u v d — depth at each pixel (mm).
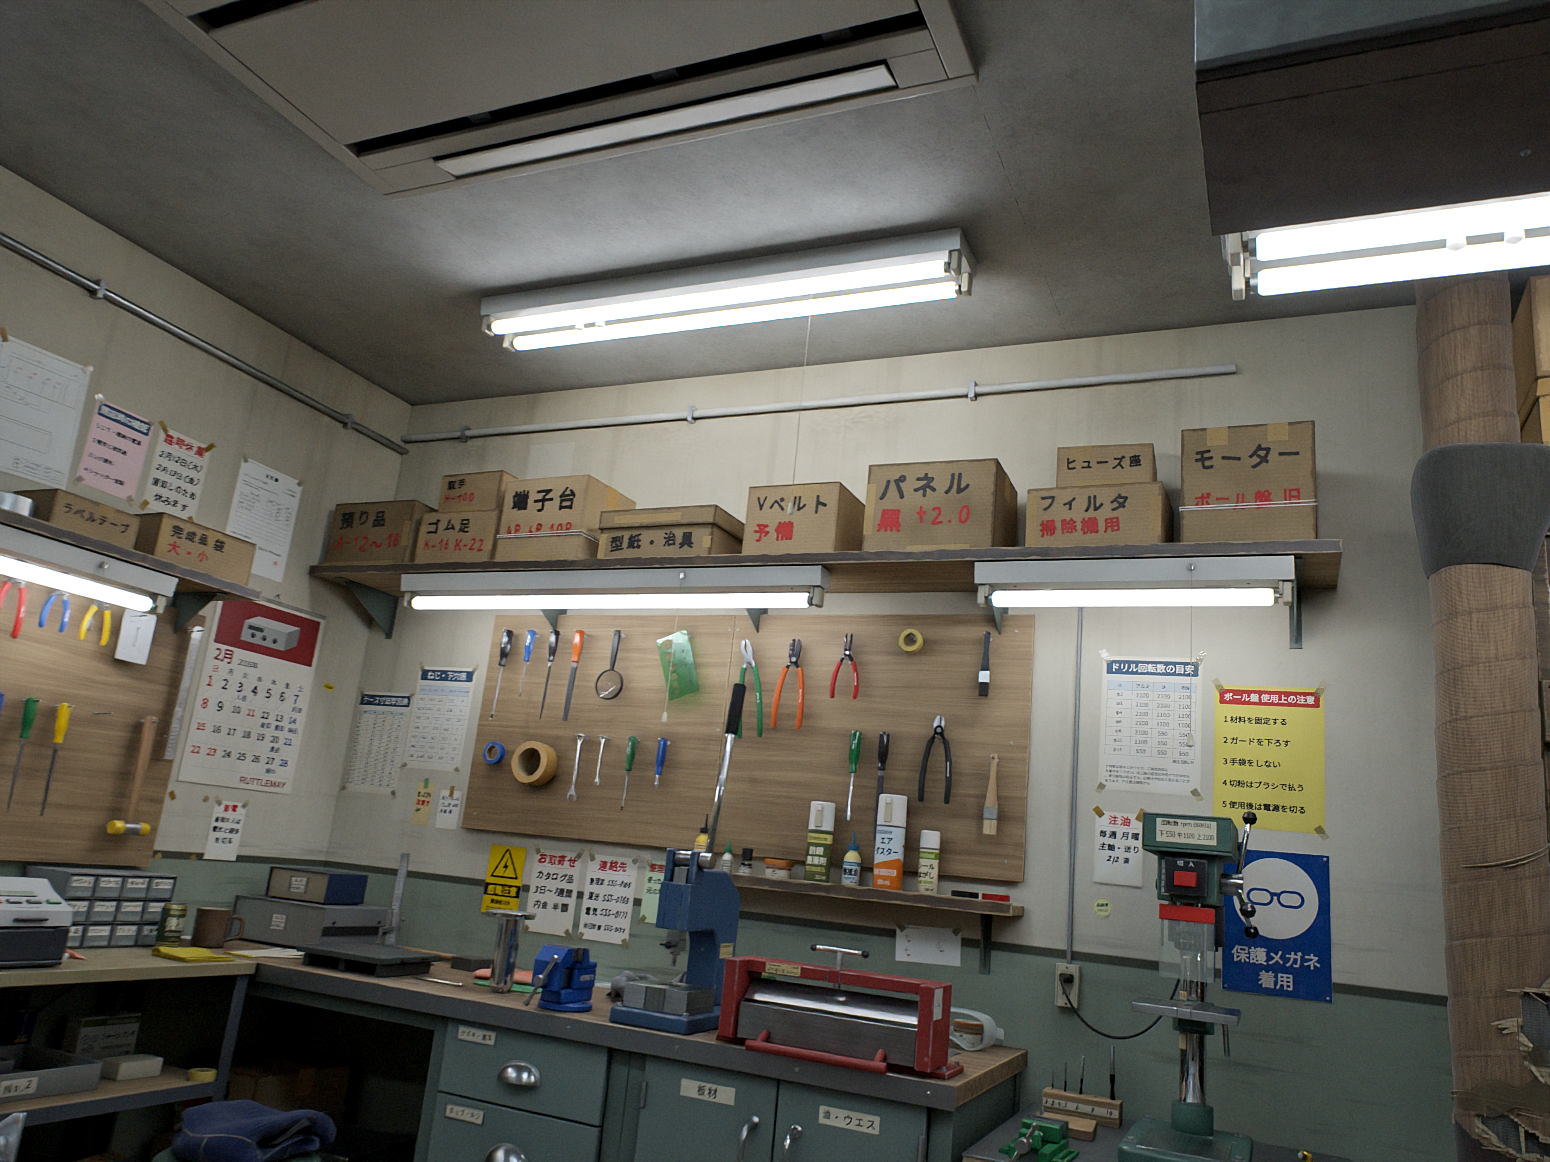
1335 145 1145
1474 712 1794
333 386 3305
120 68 2087
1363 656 2296
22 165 2444
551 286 2739
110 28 1981
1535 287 2044
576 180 2293
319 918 2820
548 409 3365
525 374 3271
